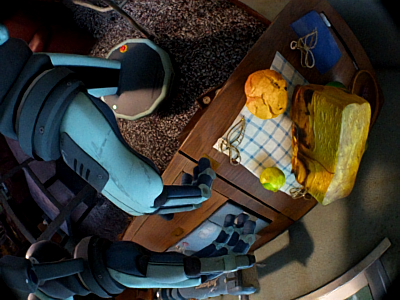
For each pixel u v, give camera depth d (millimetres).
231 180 338
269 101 205
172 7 714
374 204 179
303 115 204
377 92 180
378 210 157
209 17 740
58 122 53
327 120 147
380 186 180
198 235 426
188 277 87
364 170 260
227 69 891
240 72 244
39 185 658
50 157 59
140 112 811
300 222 413
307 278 239
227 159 317
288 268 324
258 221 382
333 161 149
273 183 273
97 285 61
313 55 204
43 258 52
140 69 709
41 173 1595
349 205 266
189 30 793
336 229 266
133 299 853
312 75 224
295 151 251
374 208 173
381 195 166
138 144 1170
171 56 800
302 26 181
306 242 338
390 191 137
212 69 900
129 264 84
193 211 389
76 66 382
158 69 706
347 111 112
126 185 72
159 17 752
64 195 1678
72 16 660
